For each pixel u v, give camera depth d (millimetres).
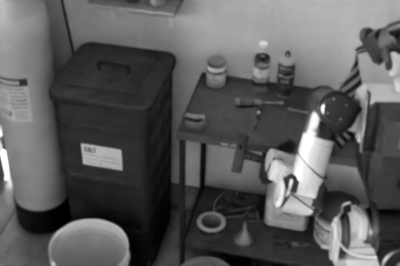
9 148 2971
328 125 1906
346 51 2700
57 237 2728
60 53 3013
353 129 1977
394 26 2070
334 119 1899
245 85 2828
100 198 2878
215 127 2605
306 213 2045
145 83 2670
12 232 3228
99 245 2857
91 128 2663
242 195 3159
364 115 1891
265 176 2429
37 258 3105
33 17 2627
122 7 2645
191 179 3256
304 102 2743
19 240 3189
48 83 2816
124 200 2853
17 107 2808
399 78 1959
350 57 2711
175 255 3141
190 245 2921
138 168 2733
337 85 2796
